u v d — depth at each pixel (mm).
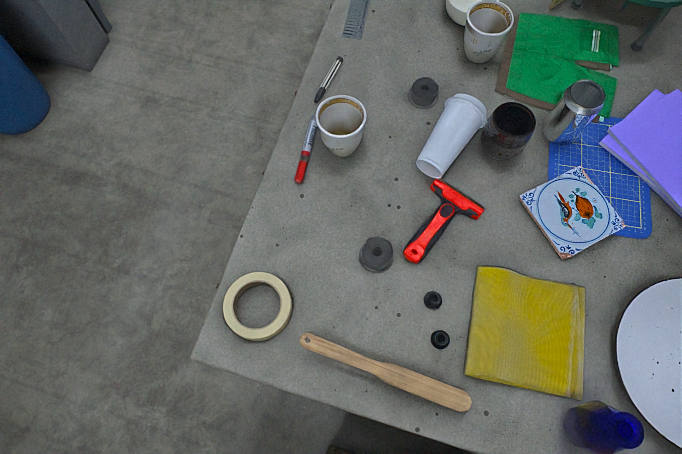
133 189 1664
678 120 861
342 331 764
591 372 736
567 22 976
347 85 935
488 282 765
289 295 763
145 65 1856
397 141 888
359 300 782
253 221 835
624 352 727
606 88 916
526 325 747
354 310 776
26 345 1476
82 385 1431
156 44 1892
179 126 1753
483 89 927
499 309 742
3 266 1569
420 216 833
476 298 764
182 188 1662
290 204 845
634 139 847
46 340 1480
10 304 1523
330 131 876
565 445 700
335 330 765
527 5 1002
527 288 777
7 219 1630
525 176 858
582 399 722
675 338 744
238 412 1397
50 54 1819
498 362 713
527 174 860
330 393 731
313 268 802
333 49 968
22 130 1732
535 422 711
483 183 855
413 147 883
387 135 893
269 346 757
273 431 1377
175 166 1694
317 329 766
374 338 759
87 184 1673
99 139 1739
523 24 975
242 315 776
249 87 1811
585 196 825
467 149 880
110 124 1761
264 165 1690
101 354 1463
